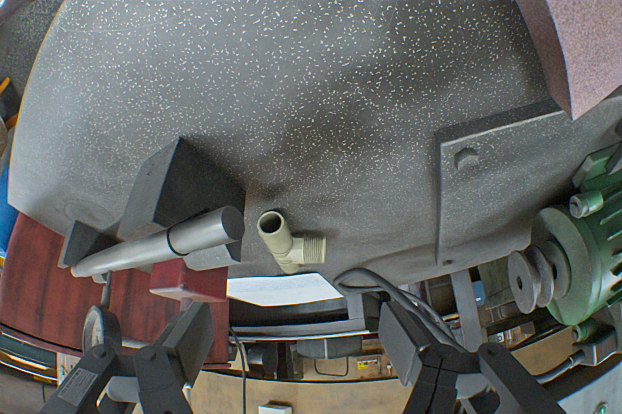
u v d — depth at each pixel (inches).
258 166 5.57
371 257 11.78
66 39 2.07
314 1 2.66
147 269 12.44
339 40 3.20
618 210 3.80
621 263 3.38
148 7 2.26
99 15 2.04
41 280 7.25
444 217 7.51
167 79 3.39
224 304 21.01
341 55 3.42
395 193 6.94
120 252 5.22
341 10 2.78
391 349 3.61
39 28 14.13
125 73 3.07
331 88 3.96
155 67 3.14
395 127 4.79
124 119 3.87
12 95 19.93
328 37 3.15
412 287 110.19
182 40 2.87
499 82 3.68
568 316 5.01
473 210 7.28
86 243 7.27
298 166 5.68
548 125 3.94
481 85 3.79
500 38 2.88
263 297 19.24
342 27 3.02
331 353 22.67
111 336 4.40
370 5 2.71
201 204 4.68
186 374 2.64
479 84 3.78
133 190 4.49
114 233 8.17
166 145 4.66
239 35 2.99
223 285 9.06
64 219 6.97
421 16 2.80
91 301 10.00
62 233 8.11
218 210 4.19
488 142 4.52
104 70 2.87
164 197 3.83
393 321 3.69
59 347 6.69
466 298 16.85
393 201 7.32
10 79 17.10
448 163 5.11
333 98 4.14
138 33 2.56
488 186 6.06
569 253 5.17
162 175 4.03
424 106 4.32
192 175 4.63
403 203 7.46
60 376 38.22
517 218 8.42
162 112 3.94
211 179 5.16
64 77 2.63
